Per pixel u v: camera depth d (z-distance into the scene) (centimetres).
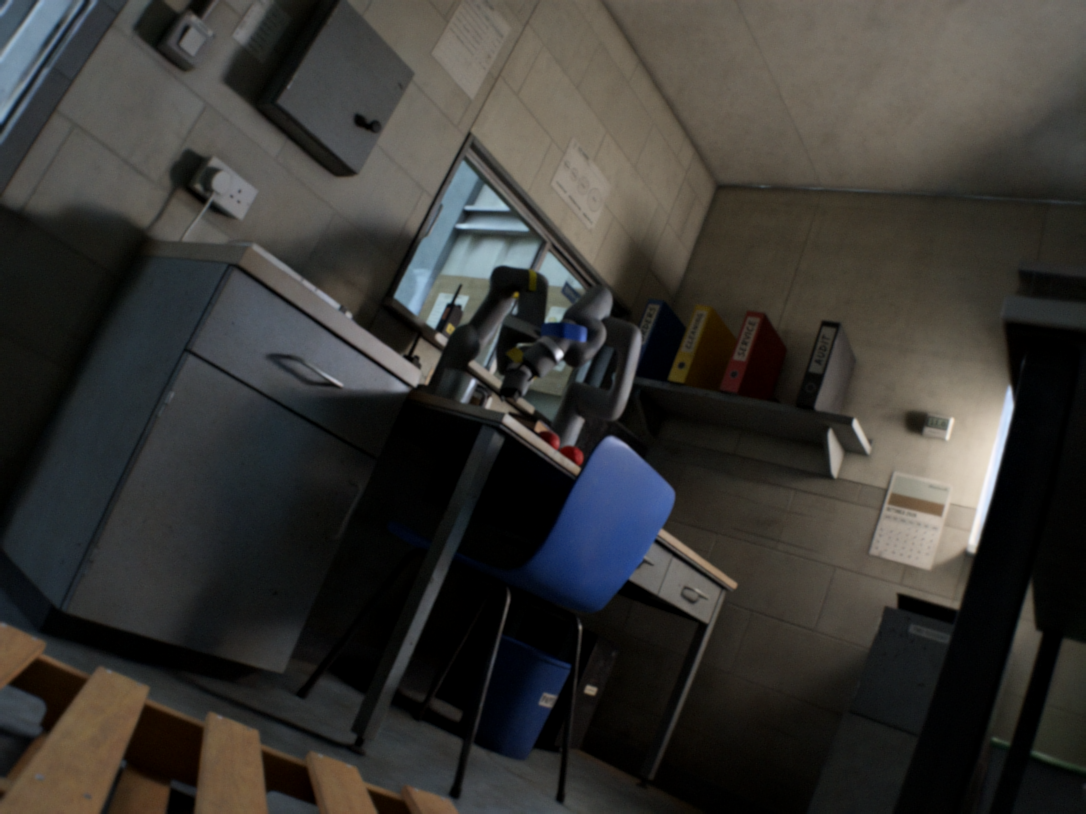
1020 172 269.0
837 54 258.3
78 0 1115.0
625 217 313.3
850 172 313.6
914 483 262.6
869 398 284.0
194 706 136.1
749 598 277.5
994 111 249.1
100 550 133.5
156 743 94.8
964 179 286.3
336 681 221.8
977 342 270.0
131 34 163.7
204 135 181.5
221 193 180.9
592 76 284.6
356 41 197.4
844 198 324.2
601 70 287.8
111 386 152.9
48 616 133.4
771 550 280.6
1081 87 223.5
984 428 257.0
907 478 264.6
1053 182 265.5
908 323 287.3
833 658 253.3
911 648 214.1
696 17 270.5
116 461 139.7
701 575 256.1
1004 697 220.8
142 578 140.4
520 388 218.0
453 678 280.5
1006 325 57.9
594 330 212.7
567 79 274.7
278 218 200.9
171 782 98.2
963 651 51.1
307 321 159.6
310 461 165.7
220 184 180.2
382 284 230.2
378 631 250.4
